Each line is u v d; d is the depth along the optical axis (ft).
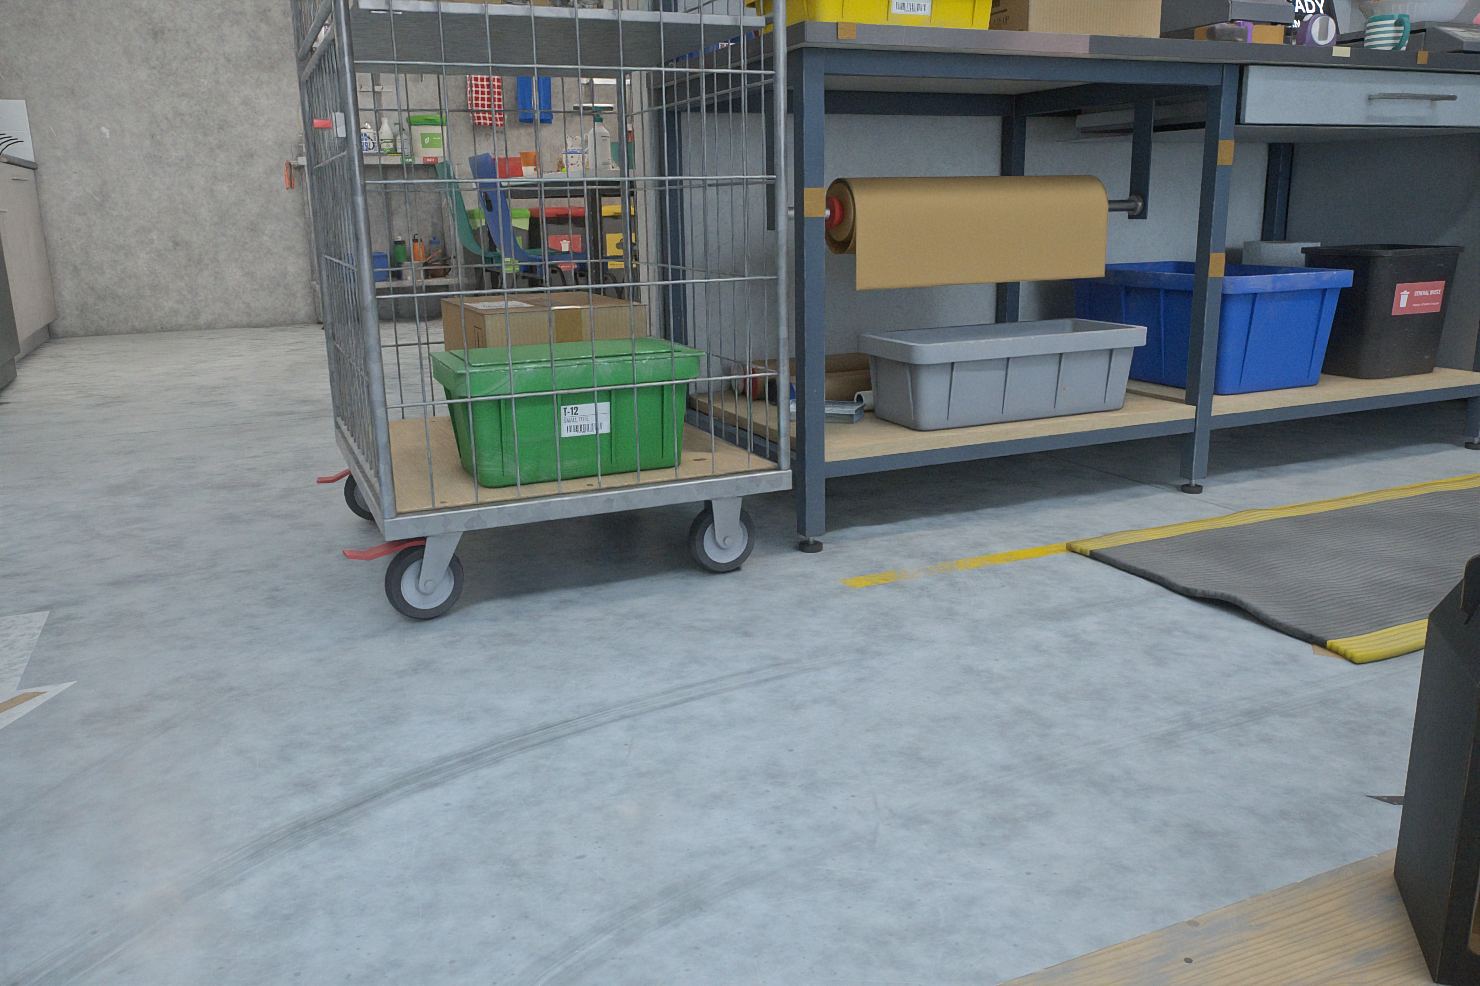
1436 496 7.575
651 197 8.379
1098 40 6.680
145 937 3.326
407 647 5.496
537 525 7.553
